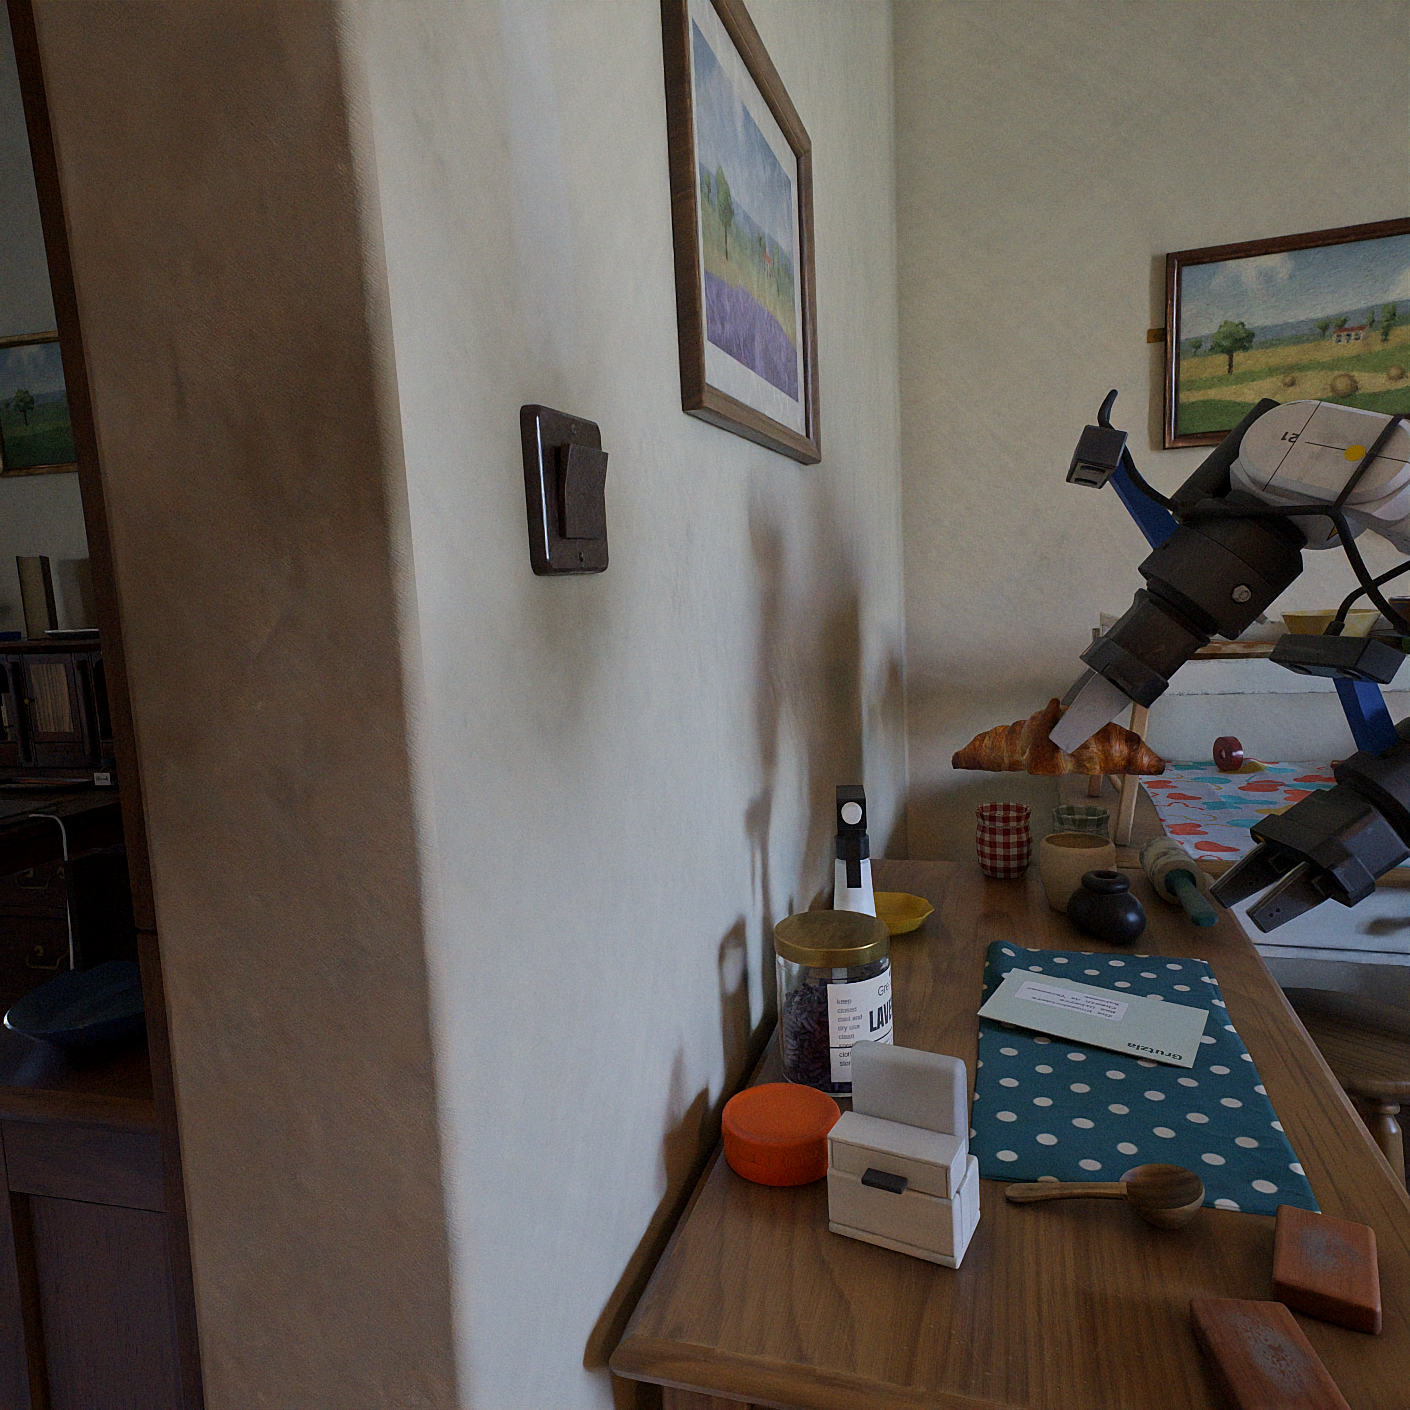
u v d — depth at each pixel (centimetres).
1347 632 141.8
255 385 41.0
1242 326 183.9
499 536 47.0
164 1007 49.4
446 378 42.9
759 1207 64.5
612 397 60.4
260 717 43.1
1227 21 179.4
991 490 200.0
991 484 199.9
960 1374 51.0
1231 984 93.7
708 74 78.8
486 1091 45.3
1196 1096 74.8
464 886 43.7
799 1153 66.1
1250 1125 70.8
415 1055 43.1
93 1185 74.6
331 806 42.7
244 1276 47.4
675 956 70.0
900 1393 50.3
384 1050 43.5
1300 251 180.0
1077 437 194.3
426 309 41.5
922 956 103.2
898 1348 52.8
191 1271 51.0
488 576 46.0
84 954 49.9
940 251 197.1
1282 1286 54.4
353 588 41.0
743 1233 62.1
